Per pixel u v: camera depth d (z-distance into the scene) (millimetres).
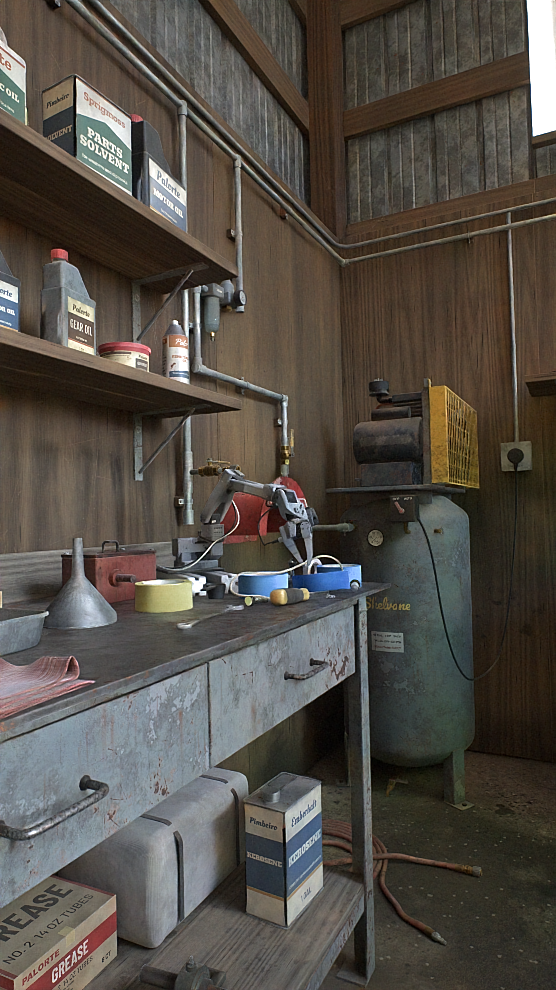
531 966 1433
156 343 1756
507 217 2689
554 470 2603
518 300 2681
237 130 2594
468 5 2989
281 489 1340
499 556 2697
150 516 1706
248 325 2233
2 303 1140
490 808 2211
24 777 598
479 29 2969
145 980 1077
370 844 1438
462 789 2252
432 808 2222
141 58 1736
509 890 1726
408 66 3122
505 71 2867
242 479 1440
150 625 961
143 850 1200
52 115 1290
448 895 1711
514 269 2691
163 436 1770
